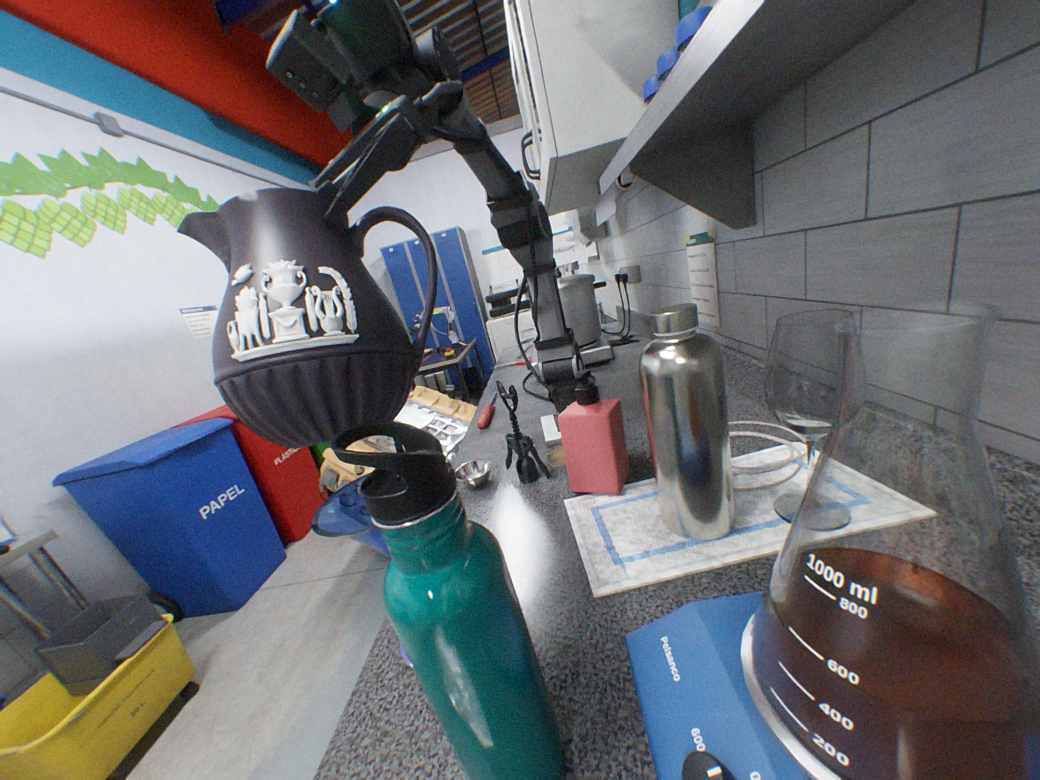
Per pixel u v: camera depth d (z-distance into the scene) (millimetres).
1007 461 323
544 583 423
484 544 208
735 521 434
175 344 2402
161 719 1401
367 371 221
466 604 186
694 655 264
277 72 276
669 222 997
